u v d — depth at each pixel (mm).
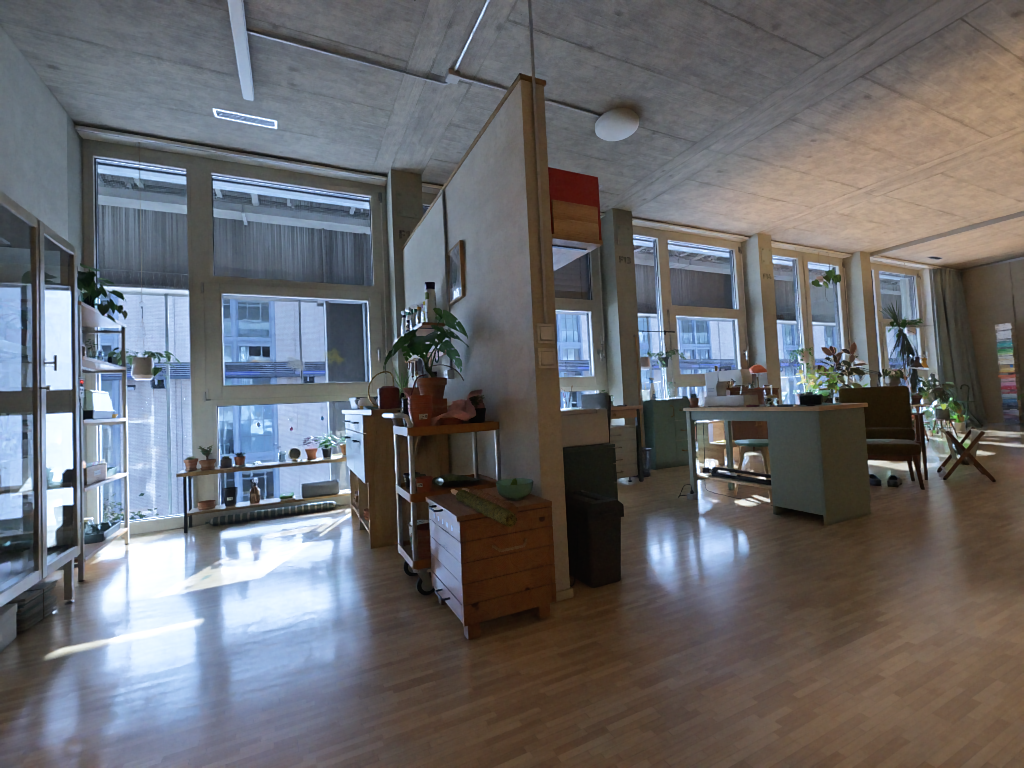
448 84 3155
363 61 2889
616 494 2590
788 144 4151
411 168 4249
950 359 8674
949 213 6072
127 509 3222
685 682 1387
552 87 3236
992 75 3337
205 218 3814
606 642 1634
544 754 1133
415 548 2076
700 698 1312
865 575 2097
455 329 2754
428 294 3125
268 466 3705
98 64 2826
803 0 2609
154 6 2447
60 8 2431
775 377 6480
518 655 1578
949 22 2823
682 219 5827
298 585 2308
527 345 2063
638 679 1413
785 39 2895
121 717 1352
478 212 2545
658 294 6016
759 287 6473
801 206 5593
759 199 5325
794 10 2675
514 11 2589
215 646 1740
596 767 1086
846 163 4561
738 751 1113
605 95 3350
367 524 3079
